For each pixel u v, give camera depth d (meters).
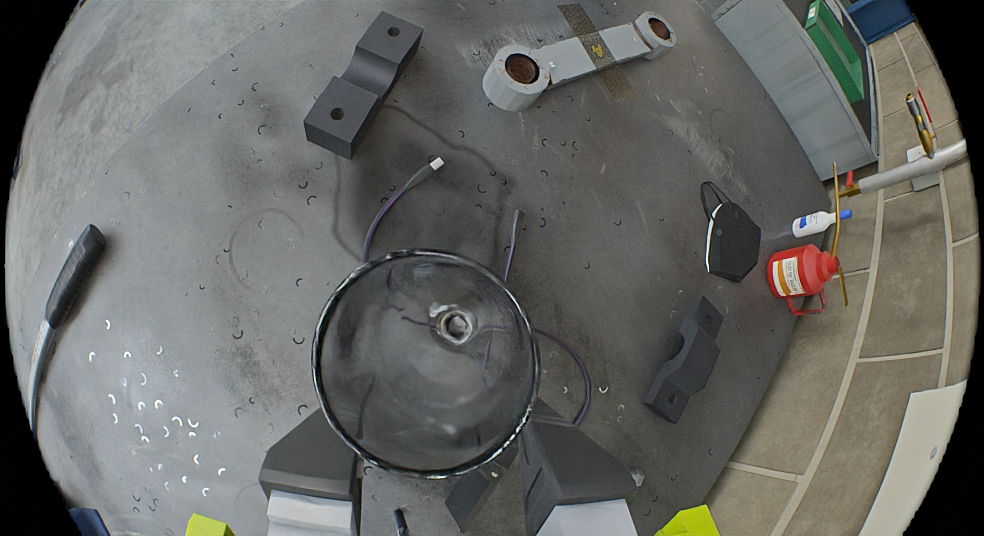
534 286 0.422
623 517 0.103
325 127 0.339
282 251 0.350
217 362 0.315
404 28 0.377
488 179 0.424
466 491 0.339
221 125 0.344
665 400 0.435
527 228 0.429
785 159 0.623
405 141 0.403
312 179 0.368
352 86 0.352
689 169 0.522
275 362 0.333
